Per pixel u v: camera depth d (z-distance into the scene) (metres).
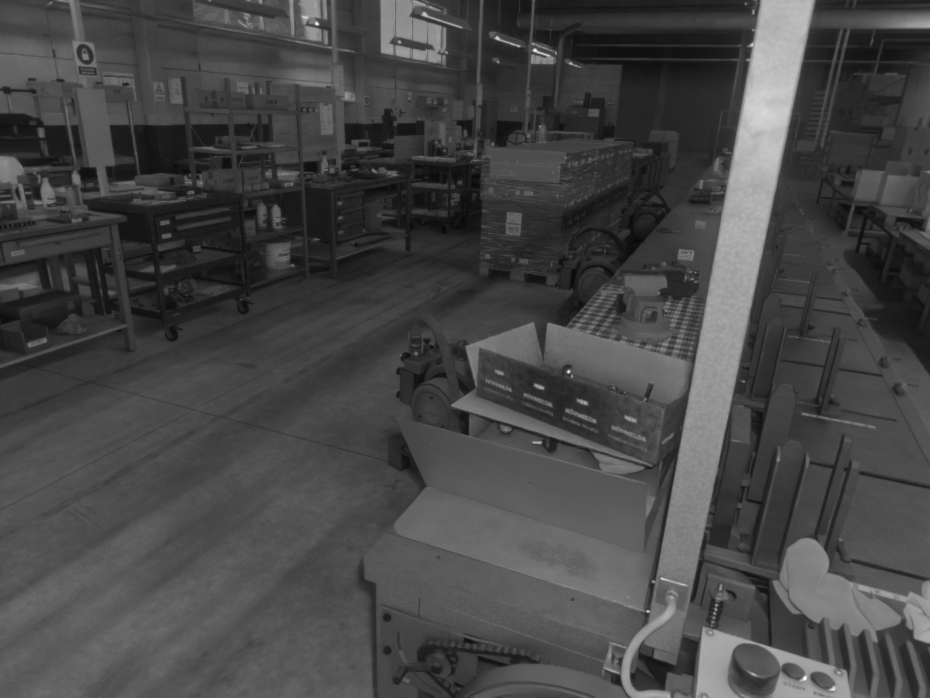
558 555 1.035
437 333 2.634
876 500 1.227
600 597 0.951
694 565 0.785
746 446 0.993
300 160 5.671
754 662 0.699
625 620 0.910
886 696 0.770
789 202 5.749
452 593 0.967
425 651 1.005
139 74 7.597
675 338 2.078
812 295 2.096
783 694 0.710
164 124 7.803
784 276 2.927
